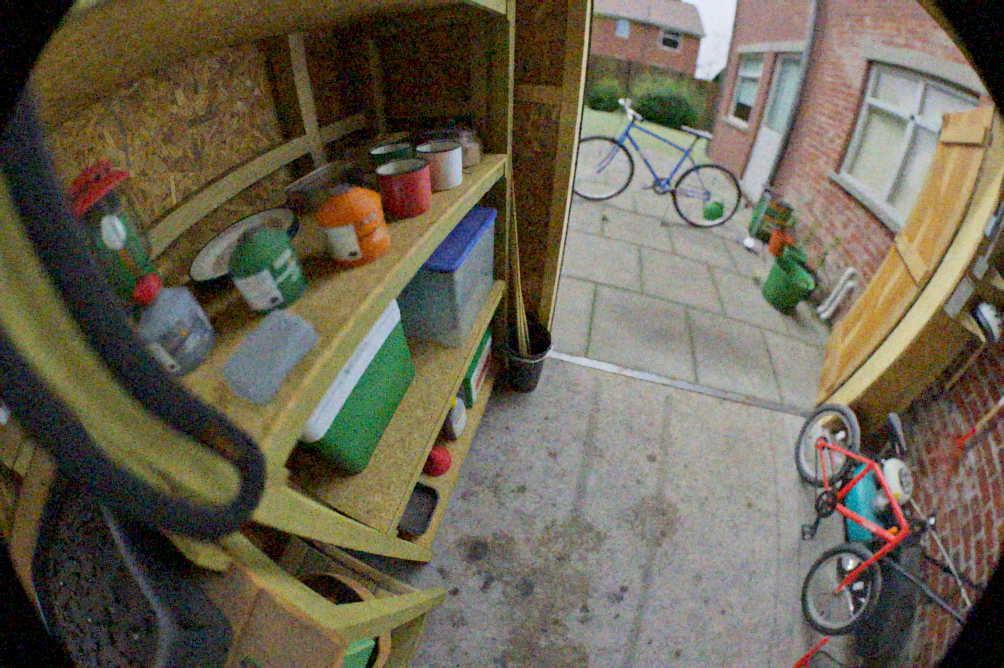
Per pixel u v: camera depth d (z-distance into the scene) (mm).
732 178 2008
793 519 853
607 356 1483
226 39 226
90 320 57
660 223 2490
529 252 1120
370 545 449
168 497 103
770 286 1764
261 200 565
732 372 1410
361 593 580
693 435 1185
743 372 1408
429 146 541
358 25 491
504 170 735
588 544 919
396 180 417
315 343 288
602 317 1664
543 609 771
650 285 1871
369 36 517
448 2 413
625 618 727
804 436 1029
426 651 657
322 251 414
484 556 896
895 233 797
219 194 403
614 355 1488
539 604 783
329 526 329
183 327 235
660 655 611
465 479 1084
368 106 690
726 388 1344
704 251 2222
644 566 847
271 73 432
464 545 920
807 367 1416
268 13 210
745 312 1736
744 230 2617
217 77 314
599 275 1918
